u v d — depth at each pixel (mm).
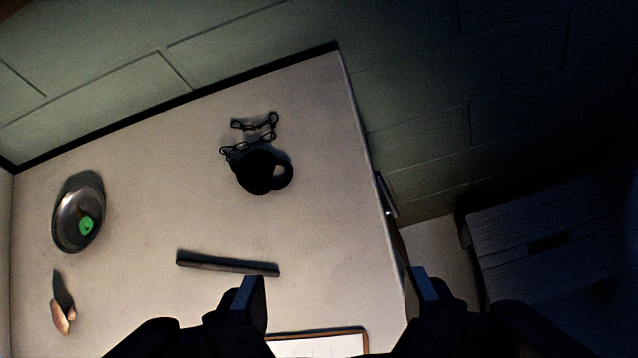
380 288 568
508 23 775
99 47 657
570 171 1395
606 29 812
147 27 647
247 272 613
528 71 901
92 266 694
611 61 909
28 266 733
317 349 555
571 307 1286
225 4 643
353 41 755
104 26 625
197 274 640
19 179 815
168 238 674
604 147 1295
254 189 647
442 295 175
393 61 815
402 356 117
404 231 1522
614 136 1241
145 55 698
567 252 1129
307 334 567
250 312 167
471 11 733
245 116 714
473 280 1405
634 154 1385
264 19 681
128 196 722
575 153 1284
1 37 583
